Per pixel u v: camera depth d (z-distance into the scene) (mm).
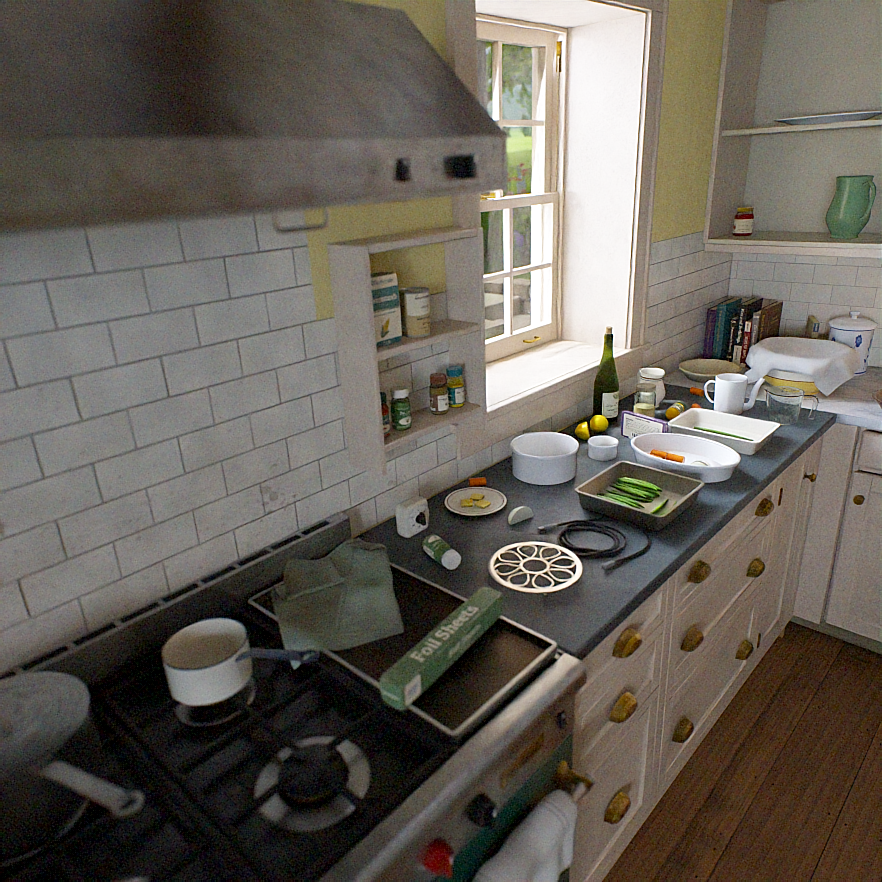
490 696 1155
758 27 2635
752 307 2807
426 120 933
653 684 1677
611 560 1536
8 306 1044
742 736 2241
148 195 669
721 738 2236
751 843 1902
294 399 1470
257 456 1429
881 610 2444
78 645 1205
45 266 1068
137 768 1101
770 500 2072
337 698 1222
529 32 2223
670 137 2384
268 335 1383
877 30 2460
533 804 1247
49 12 685
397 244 1434
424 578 1501
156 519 1295
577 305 2567
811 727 2266
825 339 2862
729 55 2516
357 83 897
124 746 1100
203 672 1138
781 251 2574
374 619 1359
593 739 1498
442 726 1082
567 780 1278
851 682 2447
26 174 593
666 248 2549
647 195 2326
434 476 1863
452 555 1512
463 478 1960
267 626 1353
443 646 1186
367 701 1158
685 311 2791
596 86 2270
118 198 650
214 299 1281
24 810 919
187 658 1259
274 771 1078
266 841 972
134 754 1074
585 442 2176
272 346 1396
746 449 2024
